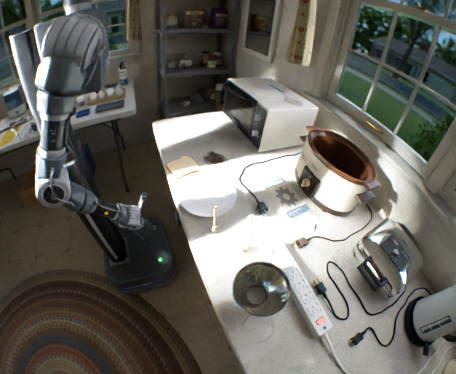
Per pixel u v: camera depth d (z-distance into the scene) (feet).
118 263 3.320
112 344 2.877
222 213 2.197
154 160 6.567
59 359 2.376
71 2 0.917
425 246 1.755
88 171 2.272
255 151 3.106
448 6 0.802
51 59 0.804
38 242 4.079
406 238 1.727
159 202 5.406
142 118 6.658
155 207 5.282
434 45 1.175
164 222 4.990
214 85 6.637
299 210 2.344
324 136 2.536
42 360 2.235
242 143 3.228
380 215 2.439
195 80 6.413
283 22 3.108
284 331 1.435
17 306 2.821
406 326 1.288
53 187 1.309
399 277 1.421
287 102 2.776
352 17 1.985
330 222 2.265
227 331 1.436
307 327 1.450
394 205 2.191
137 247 3.610
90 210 1.750
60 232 4.405
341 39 2.319
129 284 3.188
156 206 5.307
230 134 3.387
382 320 1.408
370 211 2.401
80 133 5.993
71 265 3.869
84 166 2.134
